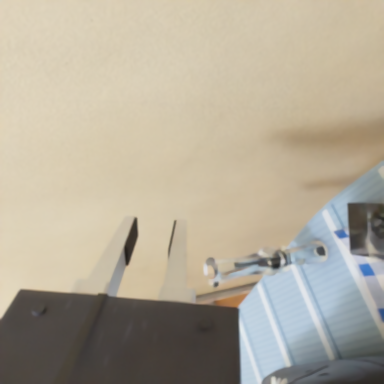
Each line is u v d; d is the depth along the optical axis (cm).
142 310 17.5
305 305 48.3
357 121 46.0
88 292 19.4
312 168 56.0
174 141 38.6
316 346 47.1
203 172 47.0
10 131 30.3
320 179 61.4
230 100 34.8
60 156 35.4
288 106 38.6
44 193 40.8
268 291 55.1
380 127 49.5
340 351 43.6
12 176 36.2
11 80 25.7
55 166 36.7
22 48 23.6
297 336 50.1
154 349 15.7
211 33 26.8
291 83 35.0
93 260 66.9
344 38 31.3
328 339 45.2
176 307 17.7
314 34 29.9
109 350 15.6
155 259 77.8
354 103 41.8
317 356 47.1
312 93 37.6
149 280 94.2
